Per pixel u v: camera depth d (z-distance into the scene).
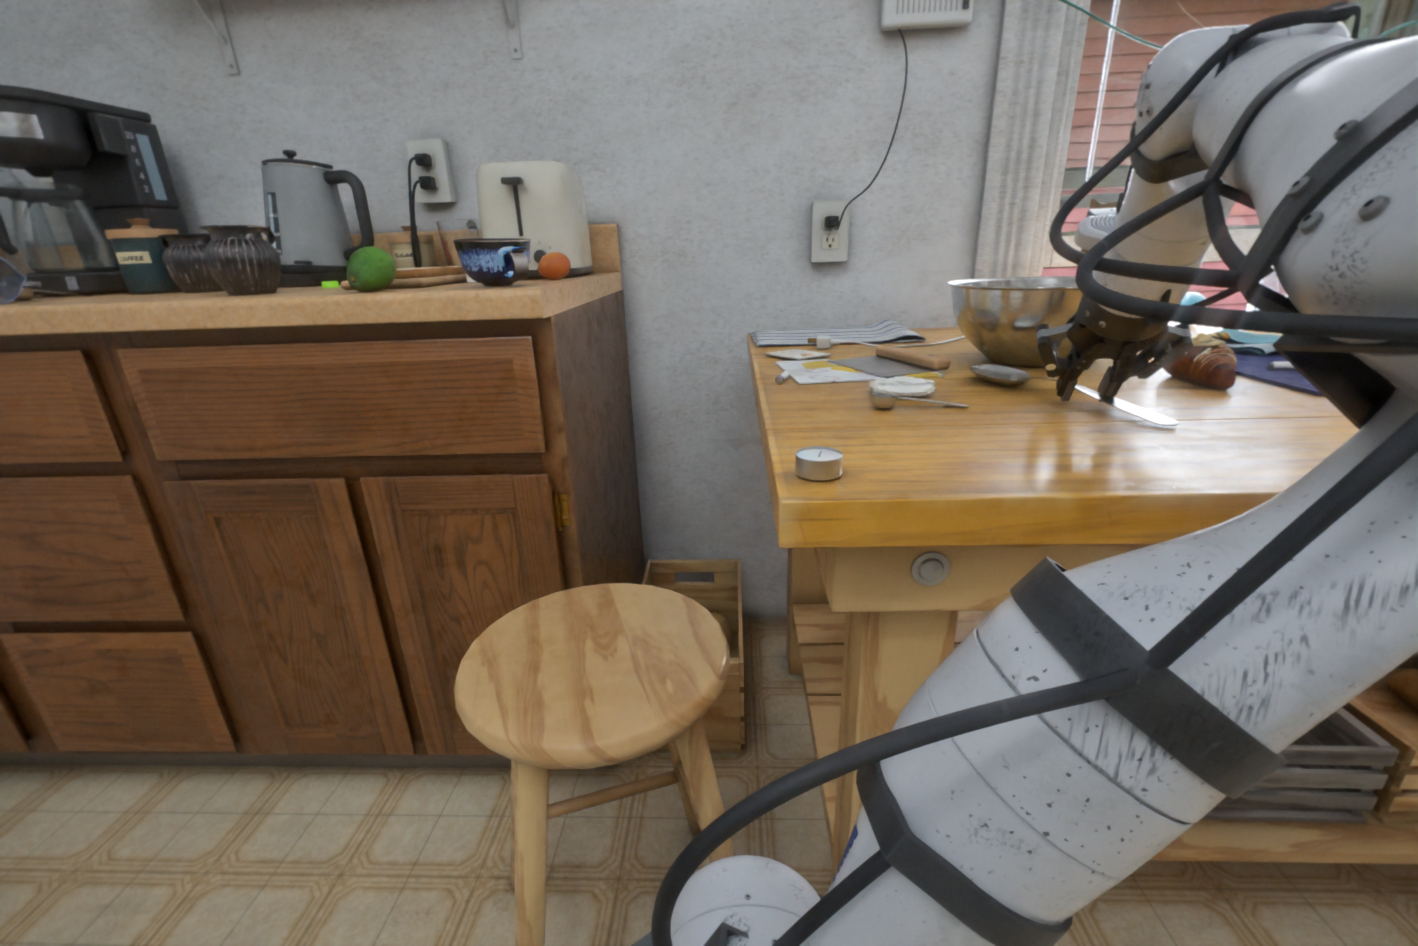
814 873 0.999
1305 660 0.183
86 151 1.144
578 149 1.306
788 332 1.291
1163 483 0.458
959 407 0.689
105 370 0.897
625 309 1.419
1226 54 0.357
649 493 1.580
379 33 1.247
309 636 1.032
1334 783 0.807
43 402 0.896
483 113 1.290
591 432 1.068
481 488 0.915
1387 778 0.818
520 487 0.912
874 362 0.942
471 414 0.875
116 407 0.916
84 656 1.059
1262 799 0.823
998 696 0.220
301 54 1.266
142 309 0.827
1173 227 0.460
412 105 1.290
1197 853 0.801
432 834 1.092
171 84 1.295
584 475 1.013
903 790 0.237
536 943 0.673
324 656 1.046
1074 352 0.635
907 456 0.537
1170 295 0.507
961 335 1.212
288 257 1.173
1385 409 0.222
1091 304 0.557
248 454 0.916
